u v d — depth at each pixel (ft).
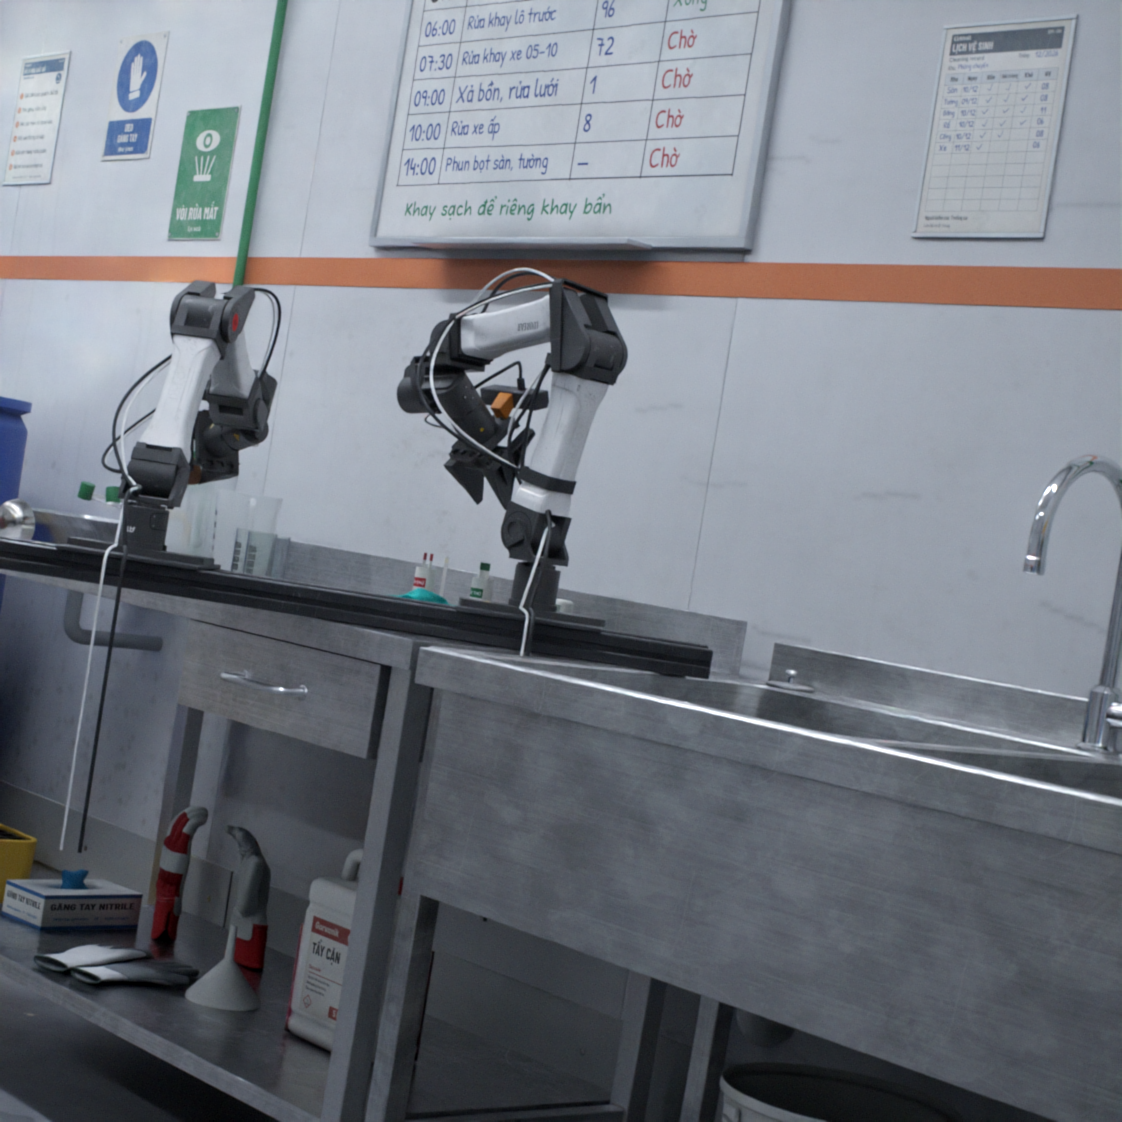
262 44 14.598
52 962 11.876
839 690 10.070
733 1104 8.427
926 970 7.028
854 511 10.427
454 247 12.688
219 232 14.758
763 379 10.943
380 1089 9.116
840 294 10.606
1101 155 9.540
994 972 6.831
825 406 10.621
